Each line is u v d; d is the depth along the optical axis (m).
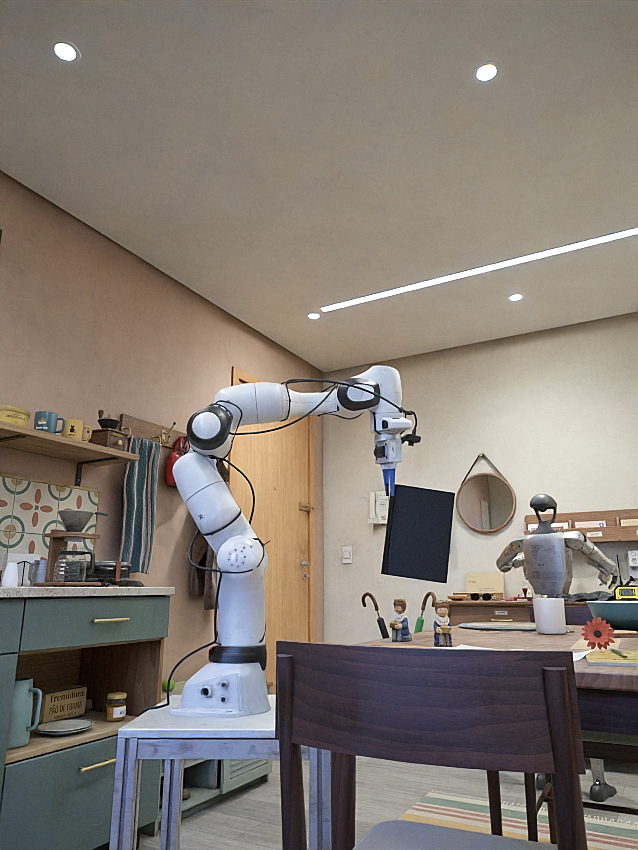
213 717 1.301
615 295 3.457
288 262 3.091
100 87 2.009
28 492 2.348
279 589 3.798
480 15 1.762
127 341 2.932
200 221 2.743
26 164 2.370
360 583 4.163
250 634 1.382
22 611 1.777
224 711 1.315
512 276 3.241
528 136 2.236
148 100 2.063
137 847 2.102
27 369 2.428
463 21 1.781
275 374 4.097
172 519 3.040
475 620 3.356
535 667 0.682
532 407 3.868
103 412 2.622
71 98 2.053
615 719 0.932
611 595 3.141
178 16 1.761
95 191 2.533
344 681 0.757
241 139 2.244
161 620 2.256
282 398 1.568
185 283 3.298
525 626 1.811
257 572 1.381
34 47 1.859
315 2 1.721
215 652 1.387
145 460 2.808
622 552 3.434
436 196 2.576
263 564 1.411
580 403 3.731
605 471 3.574
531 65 1.932
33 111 2.108
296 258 3.054
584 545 2.831
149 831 2.222
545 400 3.838
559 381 3.823
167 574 2.959
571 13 1.758
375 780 2.842
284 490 4.005
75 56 1.890
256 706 1.339
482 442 3.974
